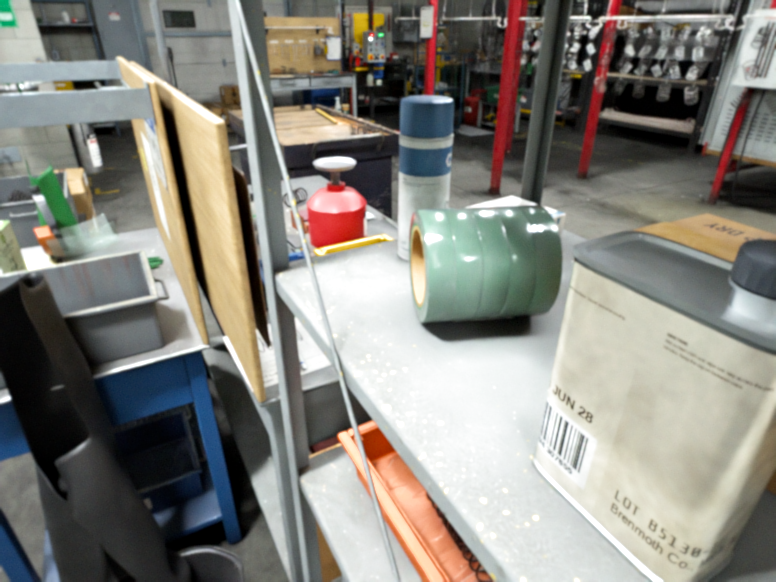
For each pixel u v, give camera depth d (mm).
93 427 1083
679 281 243
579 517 312
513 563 285
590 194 5042
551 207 4678
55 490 1151
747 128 4361
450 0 10061
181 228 1096
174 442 1811
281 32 6962
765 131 4247
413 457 364
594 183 5396
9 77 1571
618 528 287
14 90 3759
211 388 2333
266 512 1510
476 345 479
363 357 462
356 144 3341
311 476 786
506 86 4468
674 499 249
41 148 4304
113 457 1121
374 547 680
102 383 1187
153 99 967
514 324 513
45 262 1682
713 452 225
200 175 888
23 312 1018
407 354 466
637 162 6235
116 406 1229
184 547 1622
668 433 243
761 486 249
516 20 4232
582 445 297
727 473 225
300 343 1080
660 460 250
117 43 7576
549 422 321
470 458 354
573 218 4410
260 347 1067
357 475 779
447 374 439
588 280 265
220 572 1364
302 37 7125
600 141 7372
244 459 1695
